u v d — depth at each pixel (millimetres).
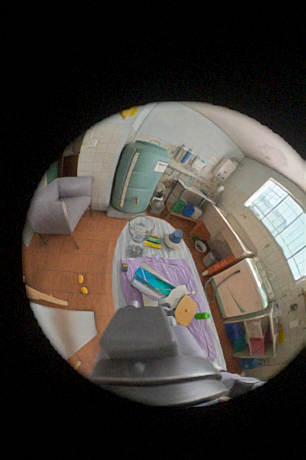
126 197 1198
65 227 525
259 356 587
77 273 730
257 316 912
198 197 2314
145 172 959
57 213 366
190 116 444
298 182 441
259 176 1127
